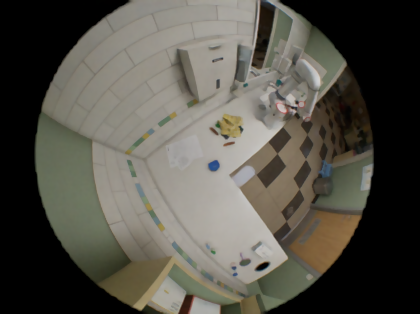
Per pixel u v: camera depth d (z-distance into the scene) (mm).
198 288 101
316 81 207
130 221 307
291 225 1106
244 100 883
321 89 652
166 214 602
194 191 716
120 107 341
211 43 244
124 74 233
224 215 644
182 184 739
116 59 153
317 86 224
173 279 118
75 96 107
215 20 167
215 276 346
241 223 609
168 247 367
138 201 452
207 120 860
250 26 207
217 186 708
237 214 634
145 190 581
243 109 854
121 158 522
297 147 1490
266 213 1286
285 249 754
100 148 361
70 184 113
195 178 741
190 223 651
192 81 416
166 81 400
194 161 776
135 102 384
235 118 827
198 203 689
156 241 342
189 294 87
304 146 1467
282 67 670
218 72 402
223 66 377
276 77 923
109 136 405
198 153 788
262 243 489
